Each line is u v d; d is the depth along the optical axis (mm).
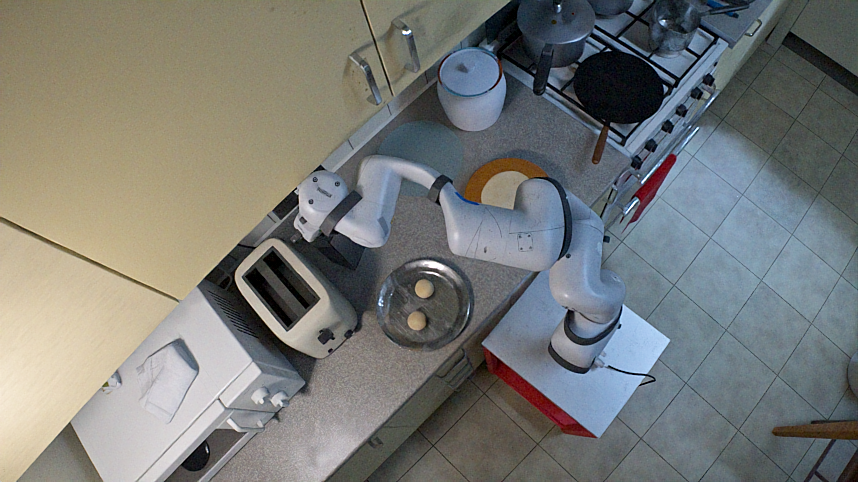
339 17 601
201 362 968
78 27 371
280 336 1041
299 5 542
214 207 667
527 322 1348
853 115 2188
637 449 1848
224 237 725
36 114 390
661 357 1953
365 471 1645
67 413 682
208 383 951
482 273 1227
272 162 698
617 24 1466
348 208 725
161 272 665
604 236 841
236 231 738
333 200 722
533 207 729
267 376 983
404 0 665
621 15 1477
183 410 938
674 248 2096
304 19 563
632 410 1901
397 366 1178
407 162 741
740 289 1995
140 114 481
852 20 1917
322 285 1068
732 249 2057
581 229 799
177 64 476
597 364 1255
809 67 2313
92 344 639
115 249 571
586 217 800
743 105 2285
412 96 1422
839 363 1823
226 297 1182
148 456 914
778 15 2061
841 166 2108
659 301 2030
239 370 952
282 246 1111
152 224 596
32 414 620
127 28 407
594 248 793
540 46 1313
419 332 1198
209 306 1007
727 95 2315
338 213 720
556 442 1902
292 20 551
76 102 415
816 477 1693
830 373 1817
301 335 1037
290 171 743
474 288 1218
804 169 2130
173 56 466
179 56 471
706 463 1787
